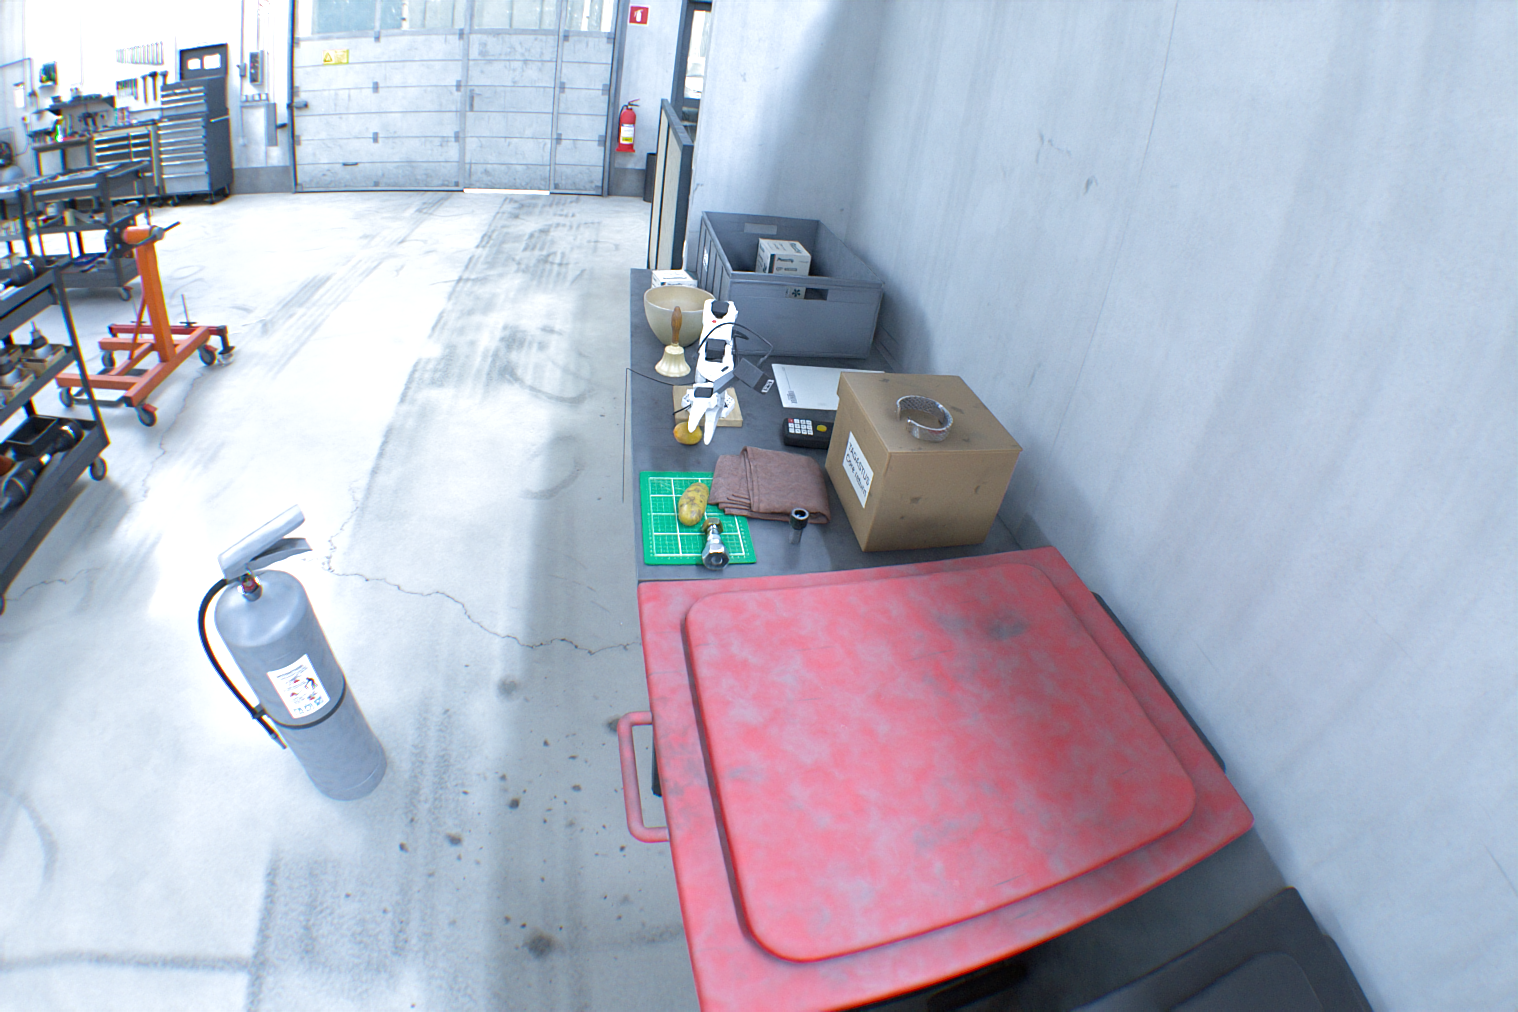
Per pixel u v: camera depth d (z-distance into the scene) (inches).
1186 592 30.70
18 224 101.30
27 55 148.30
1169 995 13.31
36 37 146.75
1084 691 26.38
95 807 30.28
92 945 19.00
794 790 21.30
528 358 124.45
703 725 23.98
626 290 163.17
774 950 15.67
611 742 56.83
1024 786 21.78
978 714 25.14
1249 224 27.51
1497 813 9.85
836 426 47.79
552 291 156.61
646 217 229.28
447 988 31.41
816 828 19.90
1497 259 14.07
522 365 121.62
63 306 56.63
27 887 18.77
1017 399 49.31
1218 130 29.00
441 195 231.20
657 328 63.15
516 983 33.50
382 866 39.24
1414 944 10.46
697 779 22.15
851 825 20.11
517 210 220.47
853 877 18.17
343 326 125.13
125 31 165.91
